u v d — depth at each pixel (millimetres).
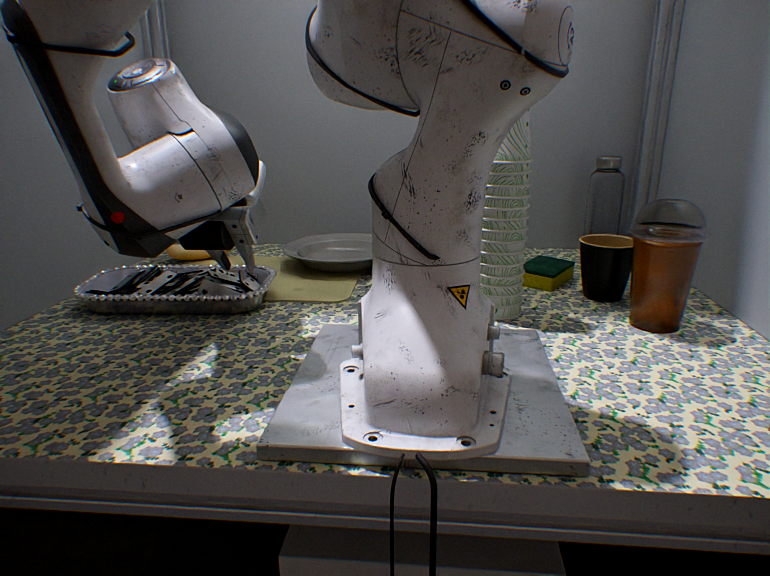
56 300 888
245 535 1236
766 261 740
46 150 858
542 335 754
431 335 492
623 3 1059
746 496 442
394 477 428
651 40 1065
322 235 1177
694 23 972
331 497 479
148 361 684
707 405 575
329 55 496
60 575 1437
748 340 734
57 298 890
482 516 492
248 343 734
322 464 484
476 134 467
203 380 635
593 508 458
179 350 714
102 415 564
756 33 778
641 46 1078
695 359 680
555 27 418
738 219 812
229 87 1174
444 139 466
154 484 493
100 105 990
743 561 1467
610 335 752
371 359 492
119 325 799
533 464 464
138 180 528
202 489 490
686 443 511
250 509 507
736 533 473
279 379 636
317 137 1190
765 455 493
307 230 1256
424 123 469
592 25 1075
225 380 635
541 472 466
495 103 449
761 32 766
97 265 991
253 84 1168
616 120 1124
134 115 573
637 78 1096
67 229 910
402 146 1179
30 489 520
